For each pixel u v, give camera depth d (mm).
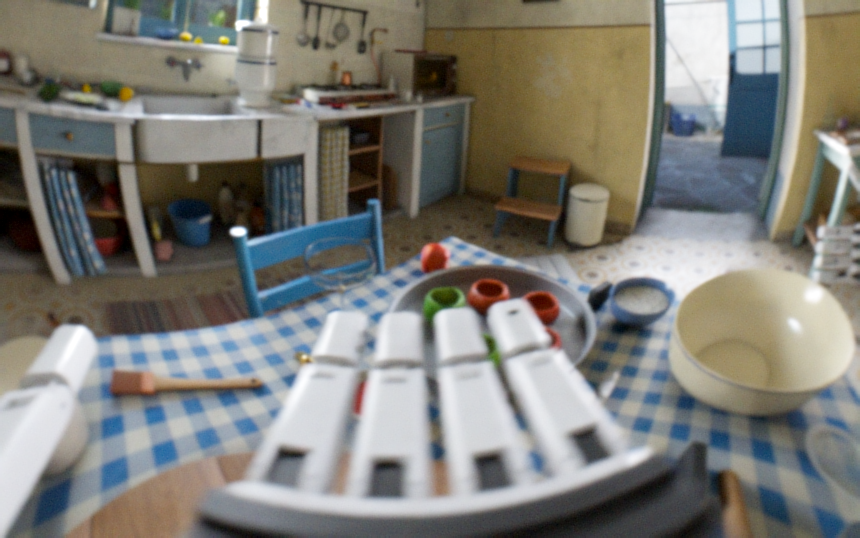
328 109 1735
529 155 2246
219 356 212
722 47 4101
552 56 2273
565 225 1912
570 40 2205
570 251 1574
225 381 165
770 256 853
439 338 74
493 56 2591
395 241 1727
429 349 323
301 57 2143
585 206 1643
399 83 2437
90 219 835
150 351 153
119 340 137
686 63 4465
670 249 1361
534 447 116
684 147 3378
